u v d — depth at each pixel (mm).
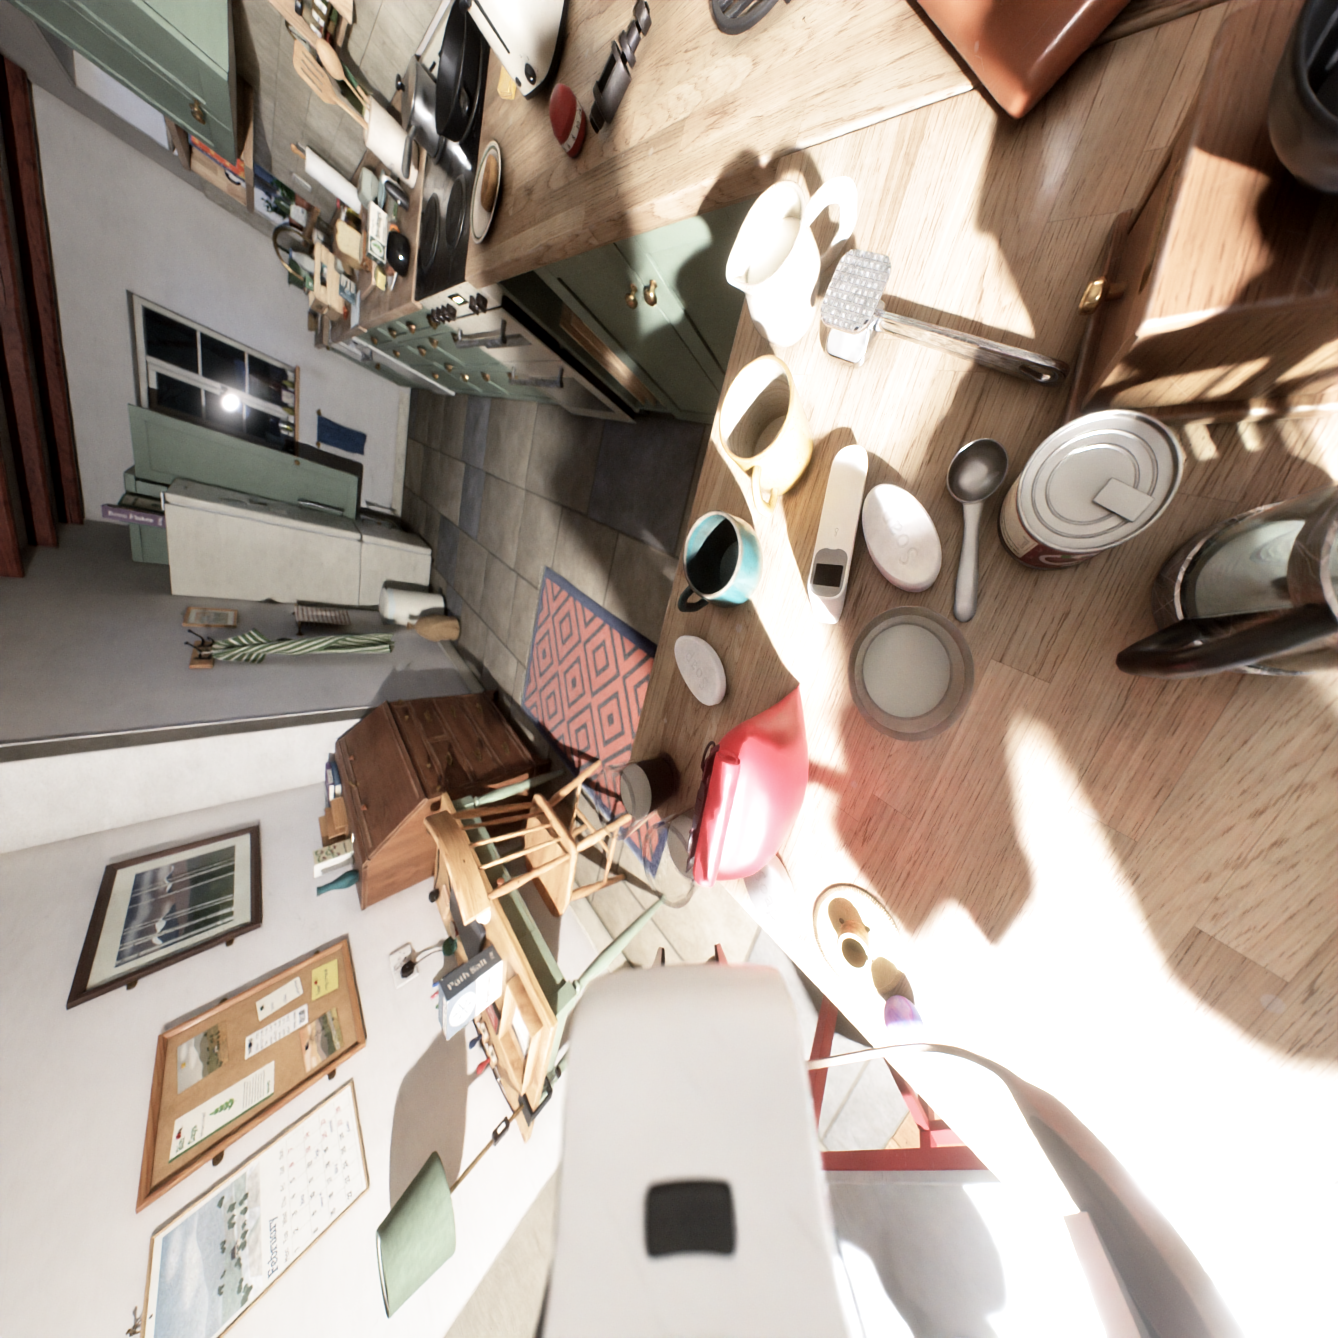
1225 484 212
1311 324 156
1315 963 195
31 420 2133
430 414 3739
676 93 479
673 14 480
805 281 323
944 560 305
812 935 386
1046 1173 268
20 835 1298
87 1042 1023
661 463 1649
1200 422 214
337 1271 893
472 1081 1287
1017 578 275
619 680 1856
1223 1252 216
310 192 2087
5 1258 750
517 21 599
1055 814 264
